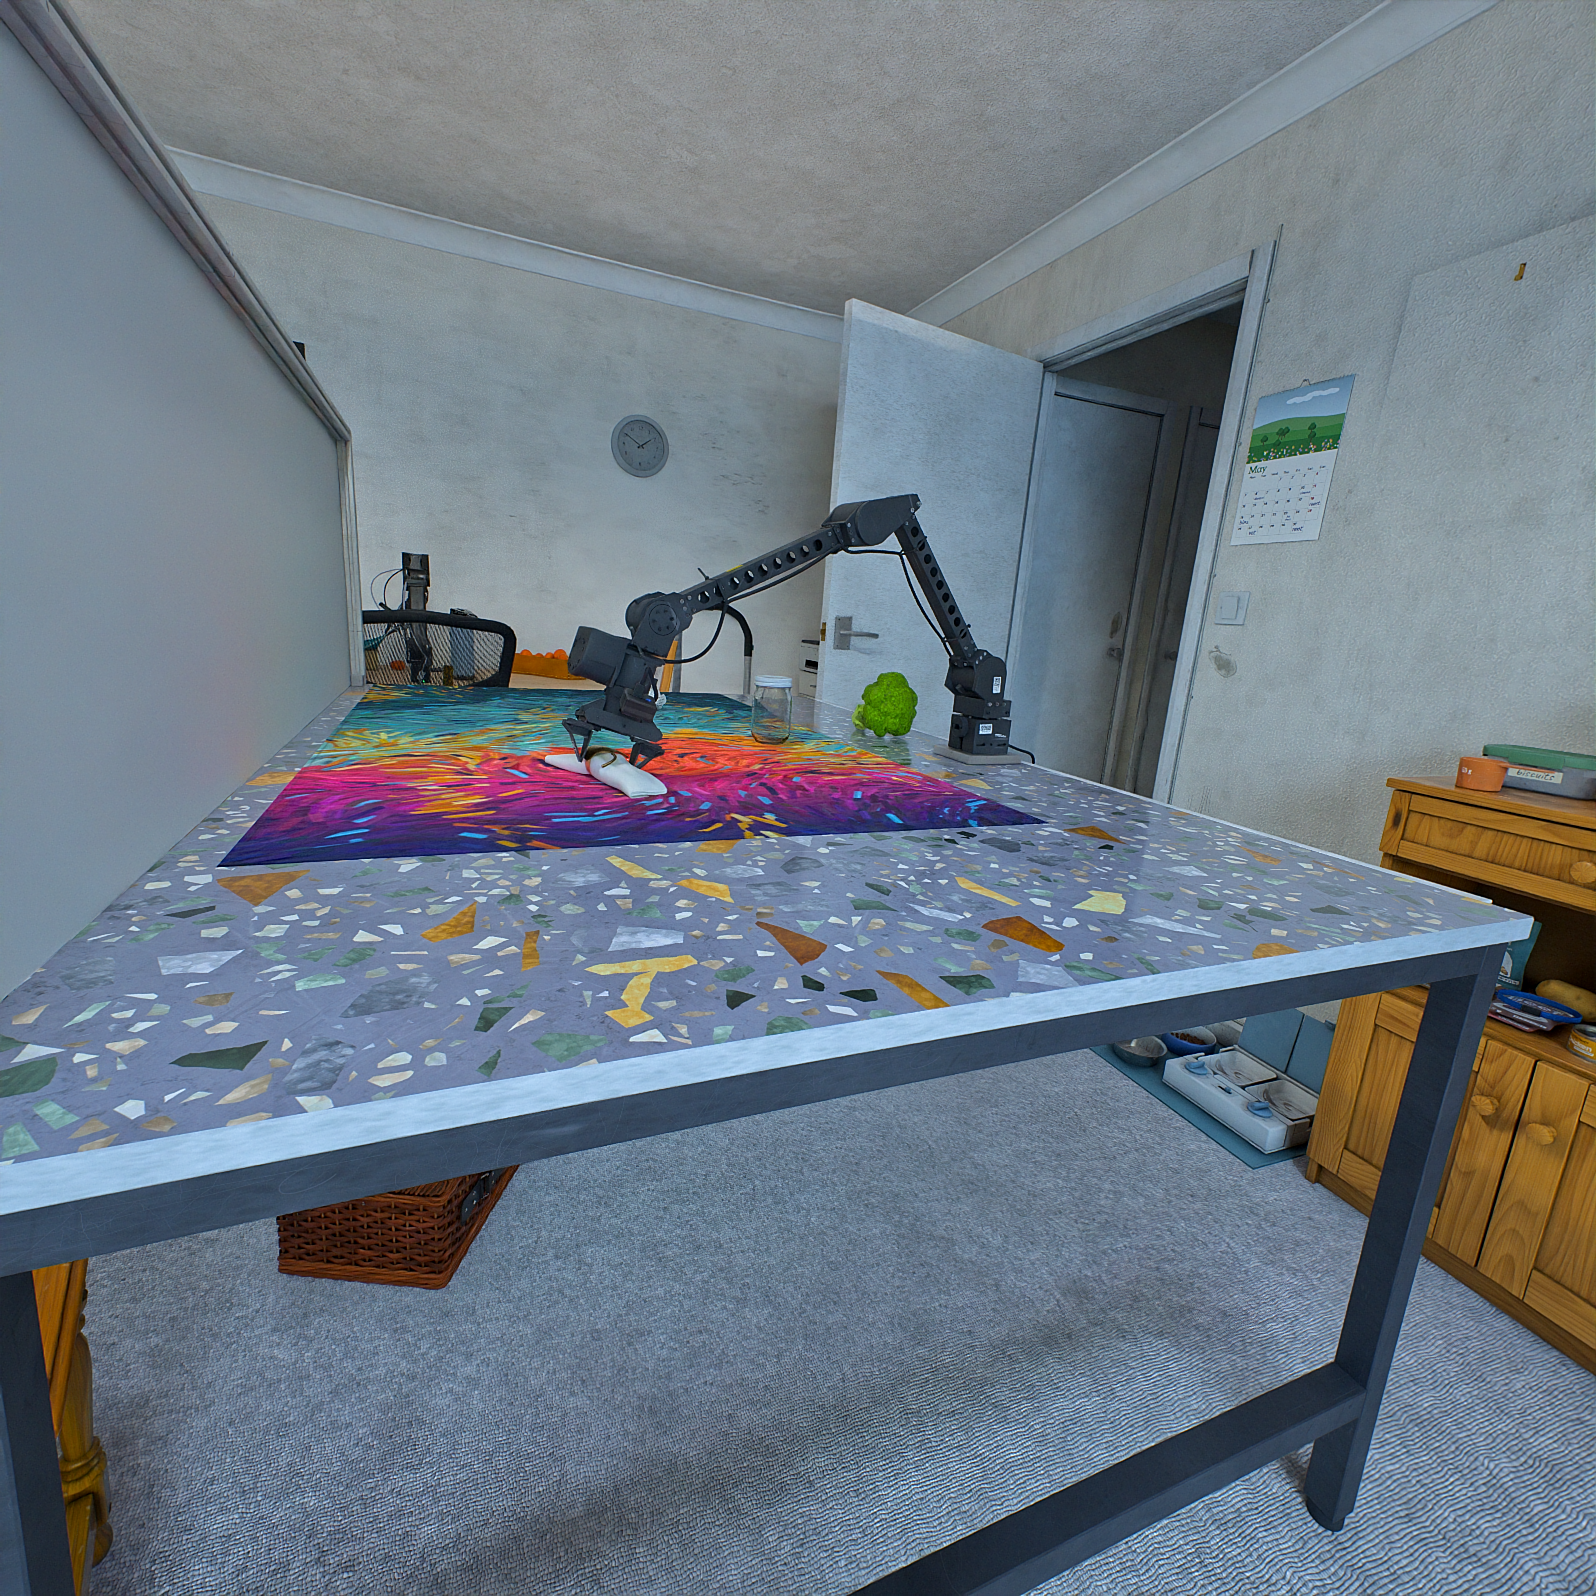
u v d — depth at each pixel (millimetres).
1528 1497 1054
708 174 2470
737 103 2122
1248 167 2045
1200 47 1825
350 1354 1117
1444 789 1354
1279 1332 1261
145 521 693
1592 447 1442
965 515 2722
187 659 786
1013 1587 738
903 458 2530
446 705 1740
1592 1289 1214
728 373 3474
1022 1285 1307
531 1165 1498
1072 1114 1775
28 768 496
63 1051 420
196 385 847
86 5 1987
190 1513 926
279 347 1149
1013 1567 734
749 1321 1205
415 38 1982
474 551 3253
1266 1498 1020
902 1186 1511
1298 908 788
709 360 3432
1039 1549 750
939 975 578
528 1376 1100
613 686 1095
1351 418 1816
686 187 2555
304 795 936
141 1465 971
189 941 551
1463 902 847
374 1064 424
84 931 556
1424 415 1682
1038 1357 1183
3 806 468
